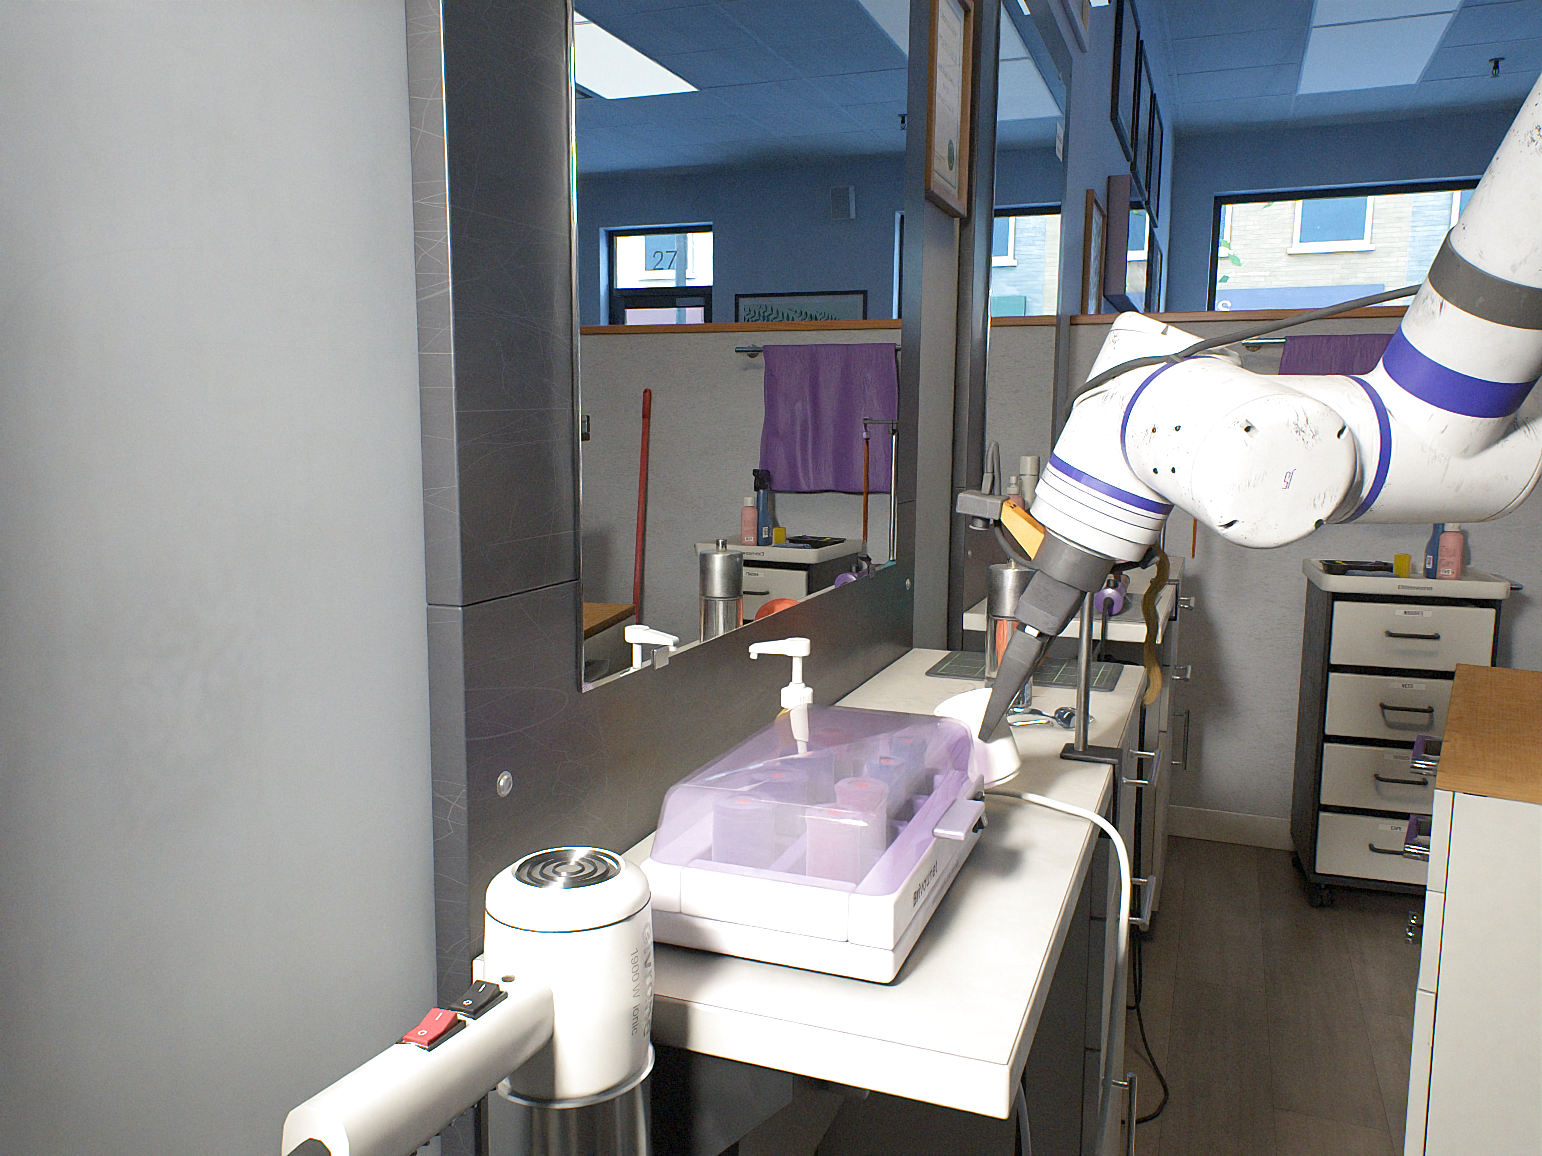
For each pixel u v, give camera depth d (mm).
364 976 683
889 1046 638
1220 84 6405
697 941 732
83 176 492
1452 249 713
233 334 568
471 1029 540
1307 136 7324
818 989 696
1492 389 728
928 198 1776
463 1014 547
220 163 556
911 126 1575
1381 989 2541
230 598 575
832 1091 858
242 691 585
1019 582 1357
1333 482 738
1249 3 5186
